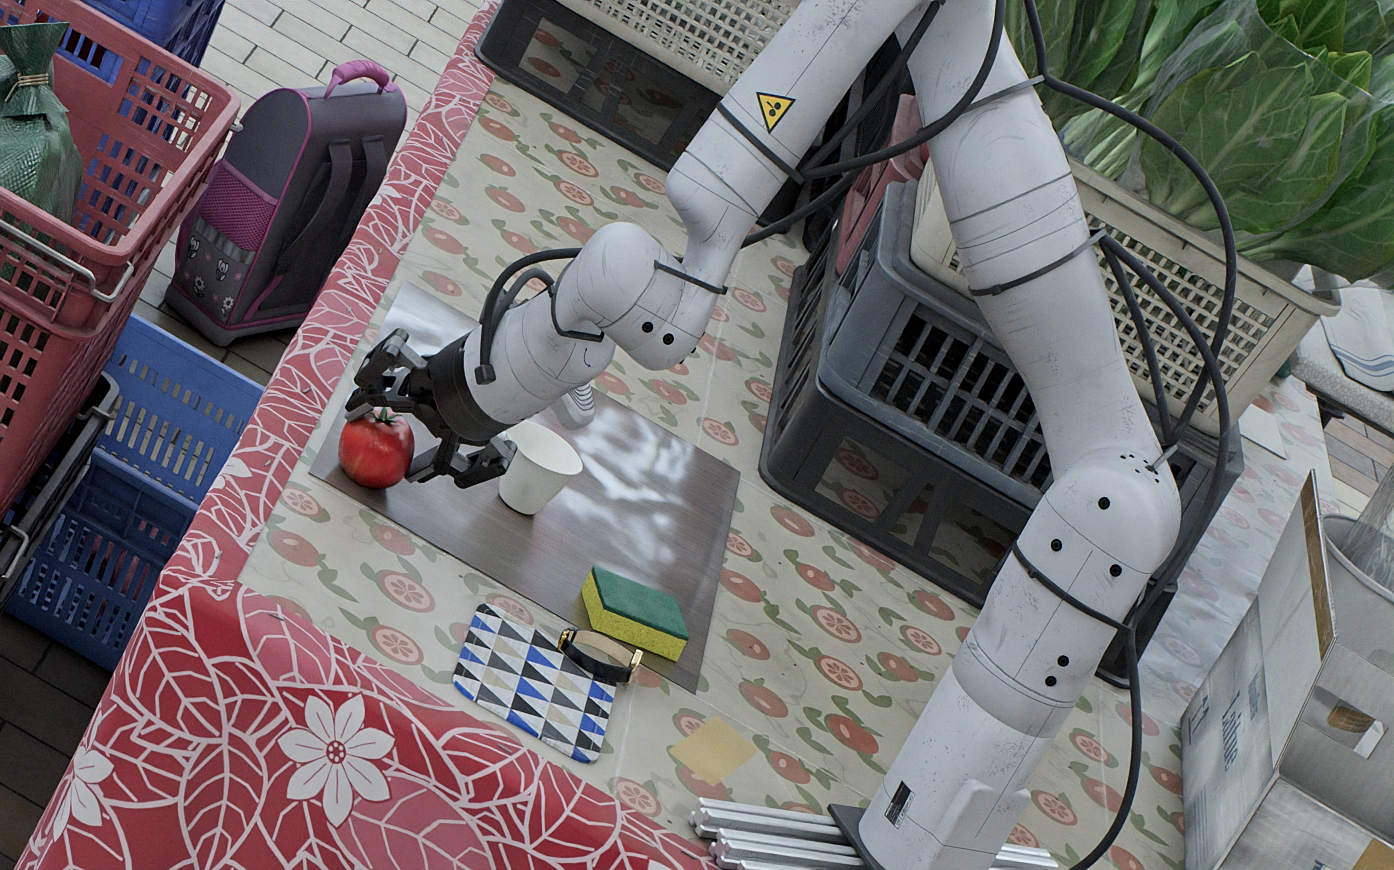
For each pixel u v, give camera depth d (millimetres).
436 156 3279
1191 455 2889
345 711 2370
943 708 2393
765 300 3375
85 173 3685
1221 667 2927
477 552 2619
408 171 3212
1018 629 2338
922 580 2978
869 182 3354
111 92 3645
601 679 2535
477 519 2666
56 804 2530
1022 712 2355
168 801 2433
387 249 3032
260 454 2586
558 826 2361
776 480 2991
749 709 2615
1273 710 2683
